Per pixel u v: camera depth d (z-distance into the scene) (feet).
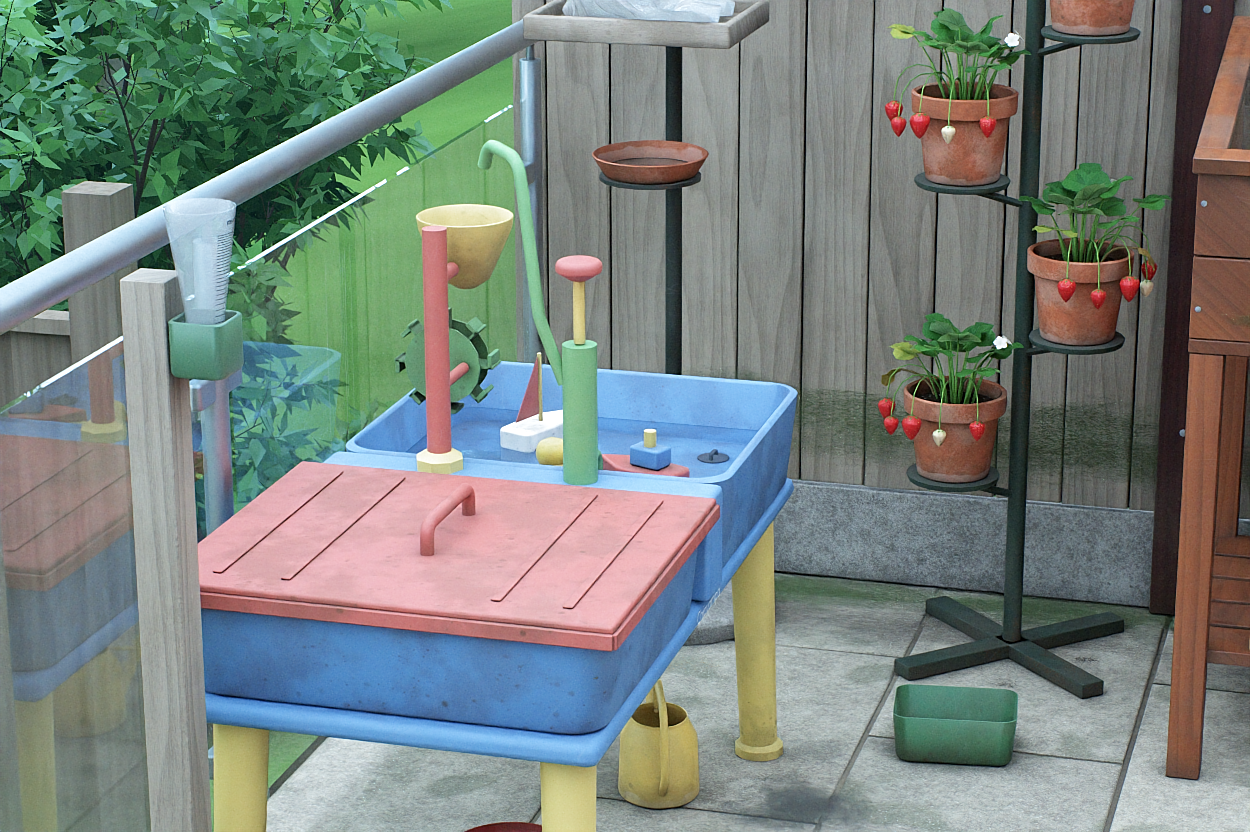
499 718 10.067
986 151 13.176
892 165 14.511
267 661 10.251
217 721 10.342
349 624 10.094
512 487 11.174
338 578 10.219
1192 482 12.392
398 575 10.246
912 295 14.676
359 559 10.405
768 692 12.909
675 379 12.734
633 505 10.965
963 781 12.781
